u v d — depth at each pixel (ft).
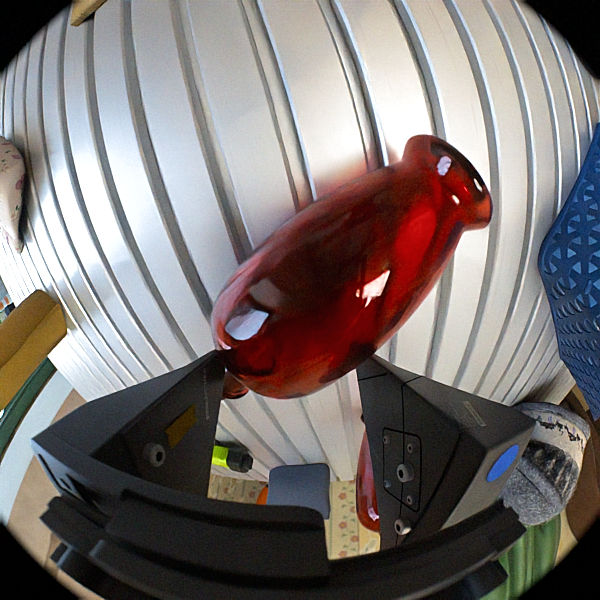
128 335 0.523
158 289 0.468
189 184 0.317
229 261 0.391
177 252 0.389
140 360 0.603
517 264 0.343
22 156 0.206
